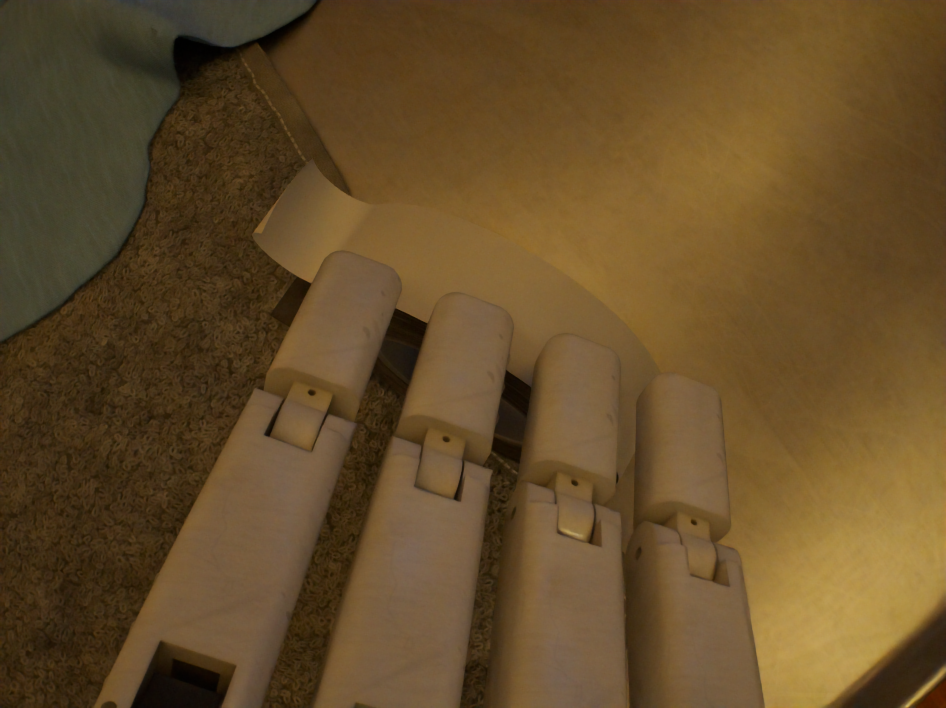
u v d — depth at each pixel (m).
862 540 0.230
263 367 0.232
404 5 0.279
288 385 0.106
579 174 0.262
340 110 0.264
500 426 0.205
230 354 0.233
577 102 0.270
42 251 0.237
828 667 0.219
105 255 0.238
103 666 0.205
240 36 0.263
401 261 0.153
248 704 0.068
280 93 0.260
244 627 0.073
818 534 0.230
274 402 0.100
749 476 0.235
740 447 0.237
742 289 0.253
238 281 0.240
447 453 0.106
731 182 0.264
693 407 0.126
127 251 0.241
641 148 0.266
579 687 0.082
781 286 0.254
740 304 0.251
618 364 0.128
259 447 0.091
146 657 0.067
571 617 0.089
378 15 0.277
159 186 0.248
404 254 0.154
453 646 0.081
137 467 0.222
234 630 0.073
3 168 0.242
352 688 0.073
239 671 0.070
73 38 0.253
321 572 0.216
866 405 0.243
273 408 0.097
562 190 0.259
